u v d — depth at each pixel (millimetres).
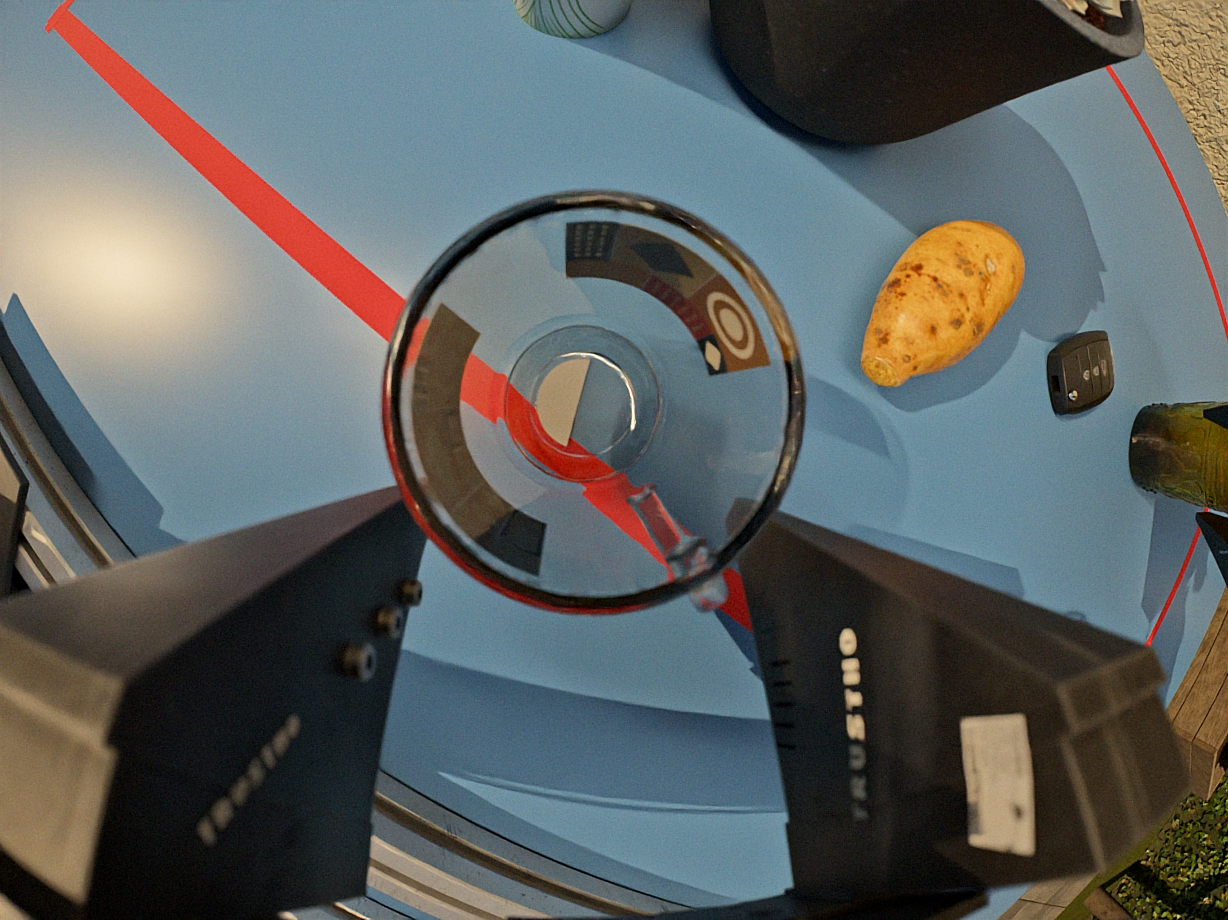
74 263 133
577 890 190
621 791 201
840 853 56
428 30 149
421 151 157
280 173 149
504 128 160
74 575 117
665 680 196
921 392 197
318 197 153
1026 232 197
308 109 146
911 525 204
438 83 154
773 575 96
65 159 121
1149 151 211
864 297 188
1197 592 285
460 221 163
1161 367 230
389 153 155
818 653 75
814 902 53
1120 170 206
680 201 173
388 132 154
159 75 126
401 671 181
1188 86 204
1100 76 197
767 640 95
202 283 150
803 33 107
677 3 160
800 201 179
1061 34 57
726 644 198
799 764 74
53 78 105
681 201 173
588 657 190
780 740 82
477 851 179
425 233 162
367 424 168
